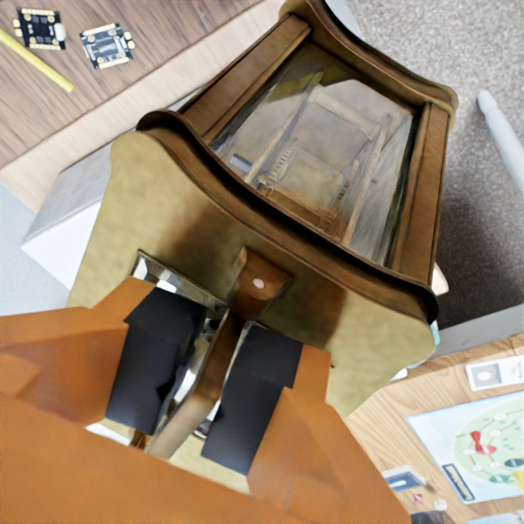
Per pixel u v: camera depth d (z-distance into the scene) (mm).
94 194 591
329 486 62
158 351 82
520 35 1185
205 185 91
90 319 79
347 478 64
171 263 99
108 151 665
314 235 96
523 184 1007
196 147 93
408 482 1022
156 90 648
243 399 82
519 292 1698
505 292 1702
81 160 705
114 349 81
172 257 98
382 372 98
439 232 1558
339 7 980
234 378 81
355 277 95
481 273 1654
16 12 477
